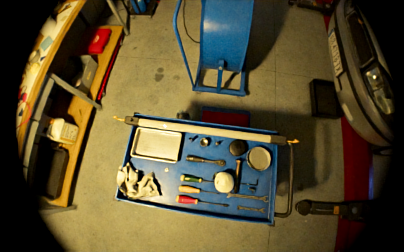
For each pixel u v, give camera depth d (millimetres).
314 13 2208
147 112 1808
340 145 1656
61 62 1795
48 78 1102
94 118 1804
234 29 1105
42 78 1015
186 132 902
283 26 2126
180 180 832
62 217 1495
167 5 2282
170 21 2183
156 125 824
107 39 1894
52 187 1421
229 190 759
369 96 1137
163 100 1845
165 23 2175
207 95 1851
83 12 1949
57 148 1442
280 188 1556
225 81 1896
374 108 1105
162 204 800
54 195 1399
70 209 1442
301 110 1777
